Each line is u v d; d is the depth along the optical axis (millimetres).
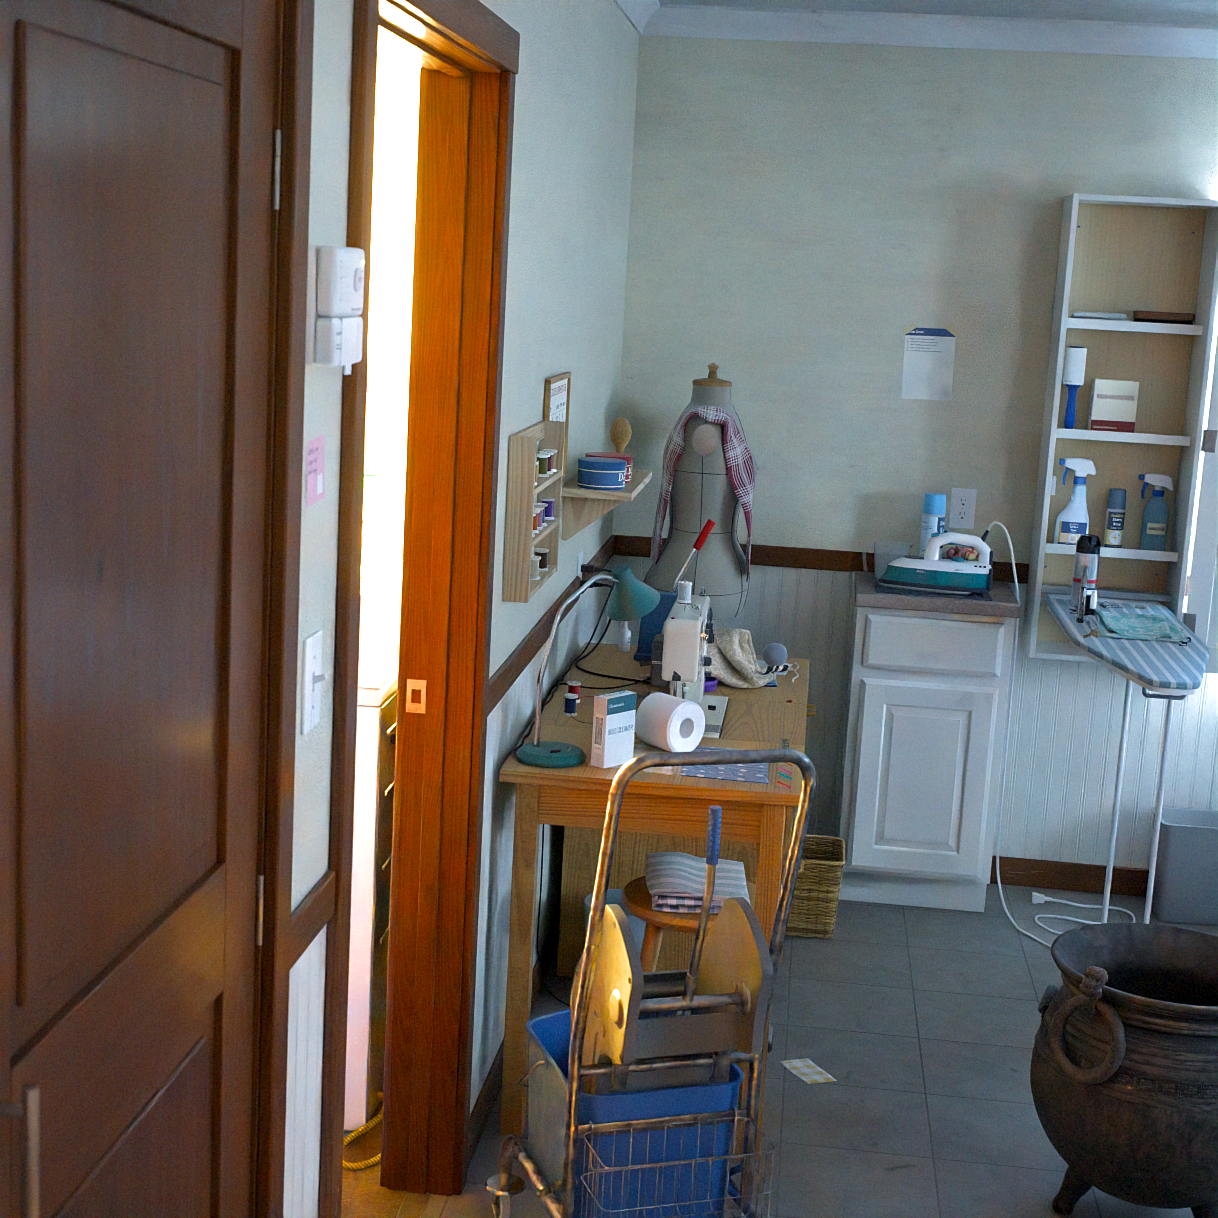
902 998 4590
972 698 5057
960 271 5235
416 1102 3465
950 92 5158
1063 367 5238
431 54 2832
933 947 4955
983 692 5051
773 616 5463
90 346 1497
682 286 5333
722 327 5339
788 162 5241
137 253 1583
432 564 3288
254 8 1834
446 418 3241
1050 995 3654
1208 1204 3446
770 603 5457
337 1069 2424
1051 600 5159
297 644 2080
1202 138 5100
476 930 3453
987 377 5275
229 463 1877
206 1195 2001
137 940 1718
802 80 5199
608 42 4559
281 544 2007
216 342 1807
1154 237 5150
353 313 2151
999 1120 3946
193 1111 1914
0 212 1308
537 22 3492
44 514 1431
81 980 1595
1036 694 5410
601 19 4398
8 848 1401
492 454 3258
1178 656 4451
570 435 4395
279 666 2030
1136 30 5031
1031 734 5431
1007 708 5427
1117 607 5076
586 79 4217
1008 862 5491
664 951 4572
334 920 2378
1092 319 5091
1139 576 5310
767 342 5332
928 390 5299
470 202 3183
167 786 1760
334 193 2163
